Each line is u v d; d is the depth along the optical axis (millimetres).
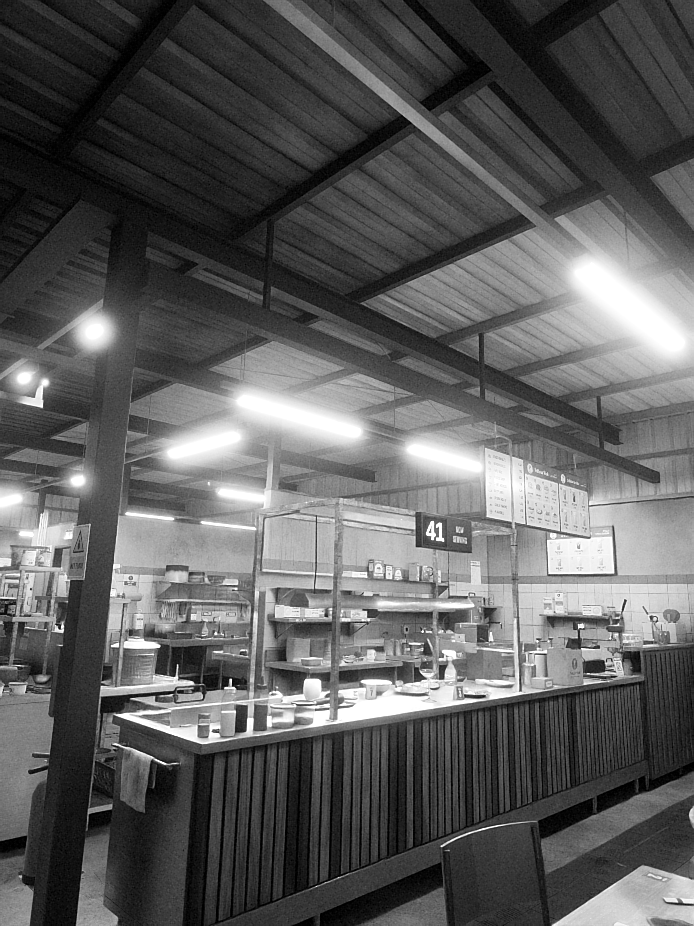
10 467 10014
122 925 2651
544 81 2439
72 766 2674
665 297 4455
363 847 2868
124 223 3202
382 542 7020
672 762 5381
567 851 3804
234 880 2400
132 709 7739
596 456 5925
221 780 2419
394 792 3052
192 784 2369
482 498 4566
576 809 4597
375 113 2807
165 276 2919
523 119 2830
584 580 7422
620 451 7442
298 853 2618
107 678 4489
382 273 4215
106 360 3041
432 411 7154
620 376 5914
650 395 6418
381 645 6746
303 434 8381
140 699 4808
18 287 3778
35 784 3622
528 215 2432
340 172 3079
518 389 5912
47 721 3712
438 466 9353
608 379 6086
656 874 1677
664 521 6898
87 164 3192
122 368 3084
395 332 4734
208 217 3613
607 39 2444
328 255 3978
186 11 2253
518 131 2890
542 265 4080
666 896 1551
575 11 2229
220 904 2346
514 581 4126
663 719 5374
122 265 3161
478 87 2550
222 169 3202
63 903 2577
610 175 2793
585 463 7659
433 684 4005
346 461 9847
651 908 1487
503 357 5580
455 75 2594
